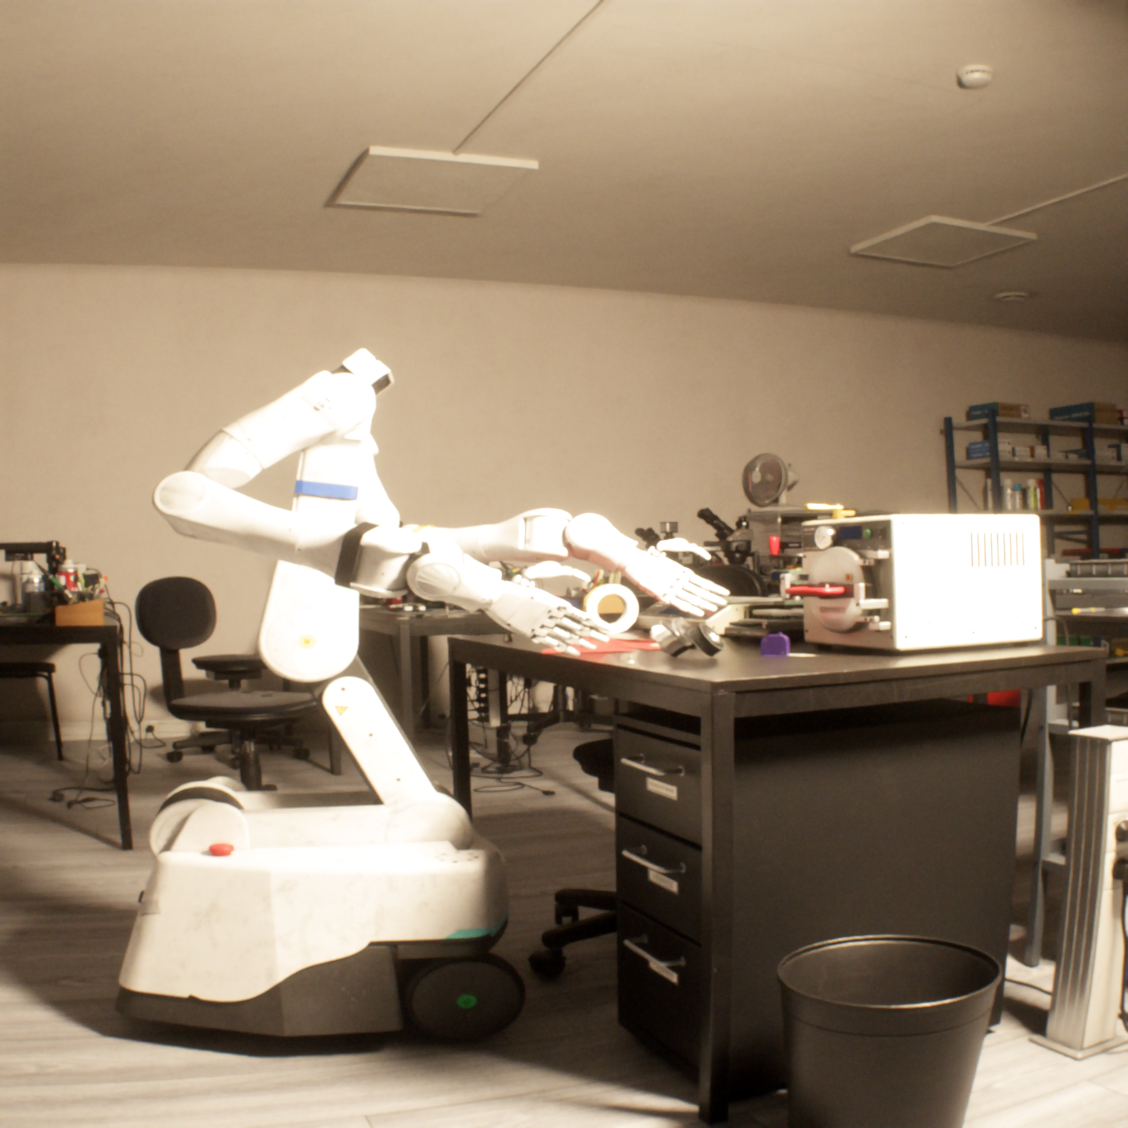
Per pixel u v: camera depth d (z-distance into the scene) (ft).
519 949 7.223
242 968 5.380
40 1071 4.899
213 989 5.365
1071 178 13.355
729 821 4.631
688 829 5.061
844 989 4.692
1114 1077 4.599
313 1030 5.304
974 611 5.630
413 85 10.754
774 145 12.635
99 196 13.588
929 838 5.190
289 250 16.747
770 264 18.190
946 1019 3.901
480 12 9.149
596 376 19.766
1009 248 16.506
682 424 20.302
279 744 14.965
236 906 5.482
